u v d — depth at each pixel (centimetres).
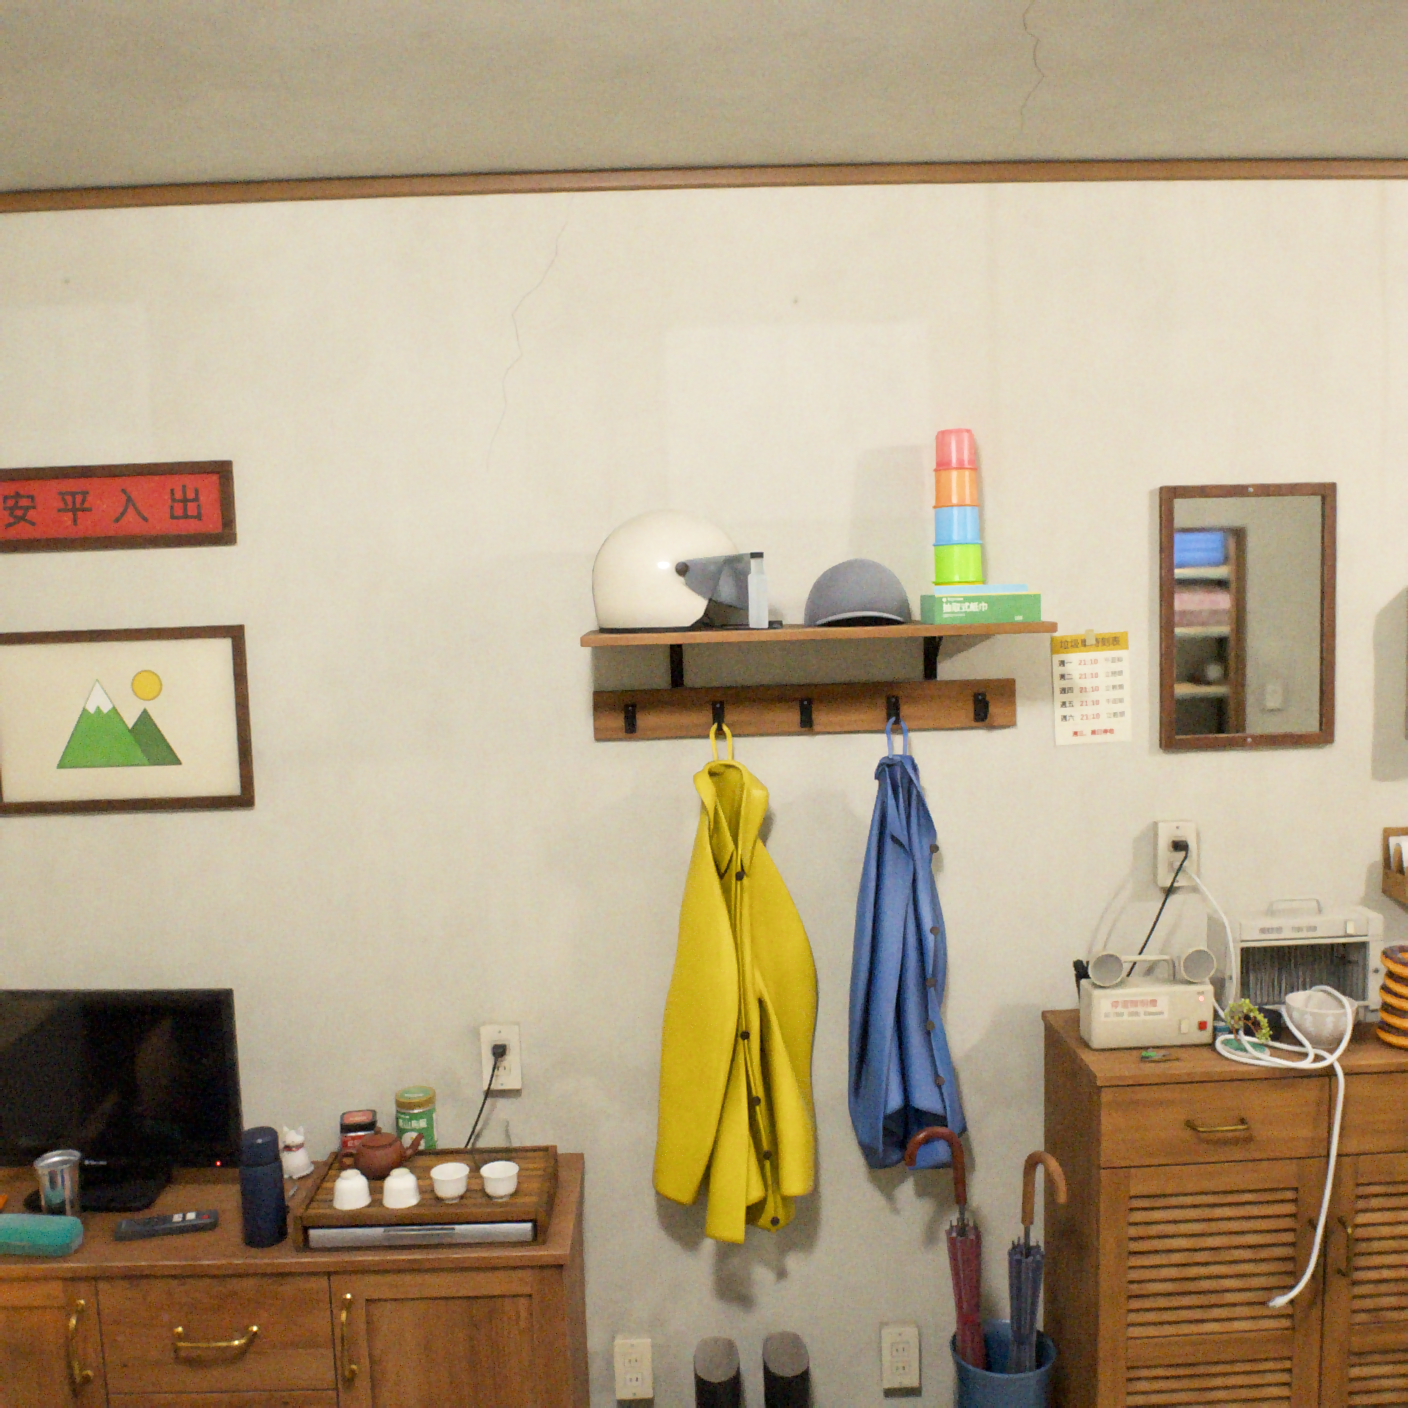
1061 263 251.0
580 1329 251.4
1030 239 250.5
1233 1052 233.8
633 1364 265.2
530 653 255.6
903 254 250.3
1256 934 245.3
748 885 249.6
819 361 251.8
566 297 249.7
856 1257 268.1
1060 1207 253.6
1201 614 256.5
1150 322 252.4
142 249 247.2
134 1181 249.6
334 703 255.7
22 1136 246.8
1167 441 254.5
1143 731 259.5
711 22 181.7
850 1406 271.0
